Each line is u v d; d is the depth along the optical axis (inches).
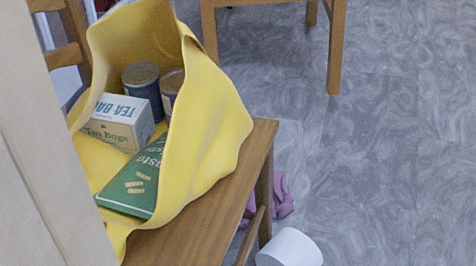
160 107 41.87
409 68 75.38
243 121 39.09
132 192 34.22
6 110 12.65
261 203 47.84
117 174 36.10
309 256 48.03
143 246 34.05
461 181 59.37
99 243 18.86
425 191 58.60
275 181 57.08
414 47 79.23
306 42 80.97
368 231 55.06
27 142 13.74
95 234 18.46
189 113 33.84
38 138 14.25
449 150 63.09
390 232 54.79
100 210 34.31
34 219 14.83
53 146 15.08
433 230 54.62
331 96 71.35
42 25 64.06
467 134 64.98
